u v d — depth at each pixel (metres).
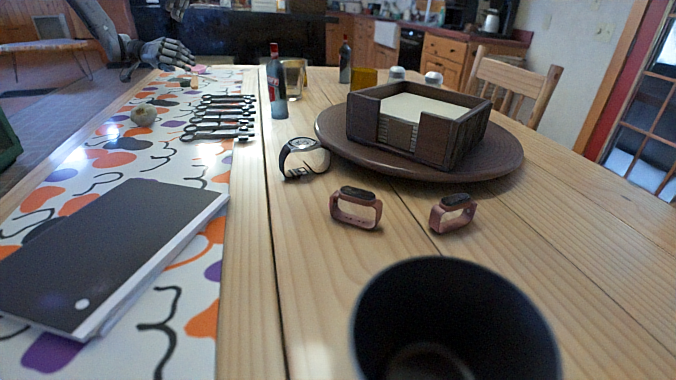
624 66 1.767
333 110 0.624
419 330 0.234
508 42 2.325
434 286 0.218
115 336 0.214
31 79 3.333
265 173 0.457
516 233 0.395
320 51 2.216
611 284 0.331
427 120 0.413
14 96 2.769
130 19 3.696
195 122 0.572
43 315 0.201
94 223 0.292
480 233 0.386
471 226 0.397
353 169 0.494
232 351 0.223
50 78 3.410
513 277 0.325
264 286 0.278
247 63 2.079
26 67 3.849
